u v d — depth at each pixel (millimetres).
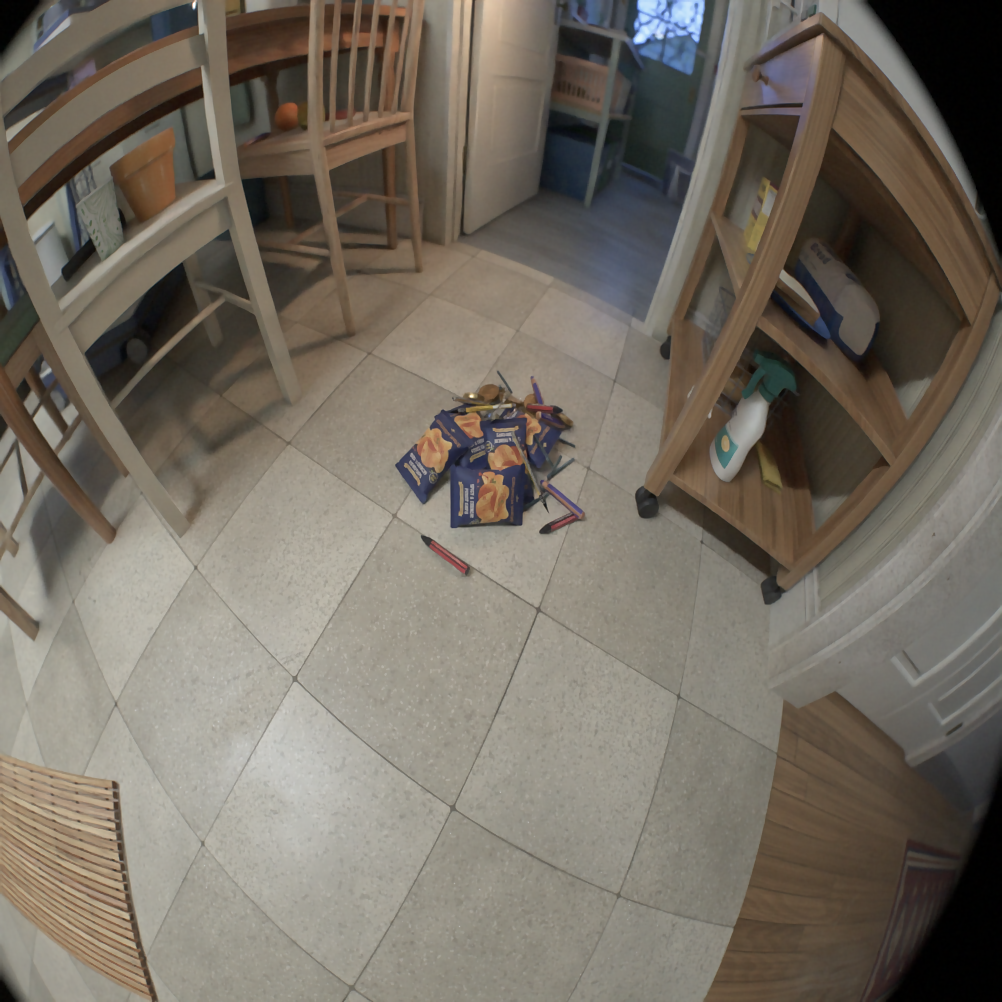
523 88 1042
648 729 508
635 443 795
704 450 624
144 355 889
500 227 1352
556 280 1142
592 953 341
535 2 751
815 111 120
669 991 279
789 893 309
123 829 349
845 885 252
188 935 293
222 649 536
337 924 359
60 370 425
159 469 705
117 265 325
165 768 424
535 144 1371
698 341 825
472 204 1175
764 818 404
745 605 610
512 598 611
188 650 526
